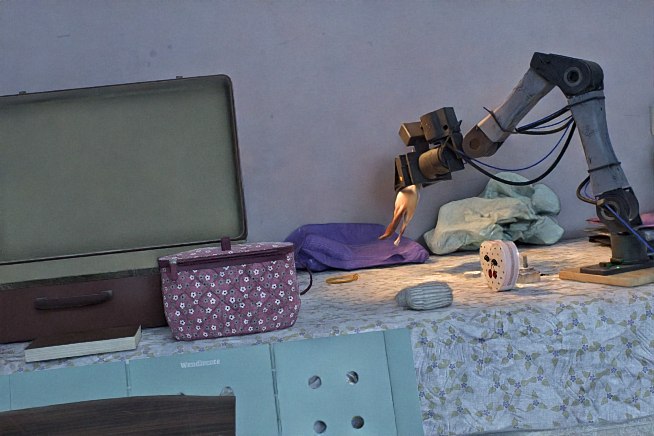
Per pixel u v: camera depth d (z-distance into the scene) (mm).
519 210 2198
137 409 817
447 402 1427
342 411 1378
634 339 1445
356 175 2321
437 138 1828
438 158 1826
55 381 1363
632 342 1445
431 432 1427
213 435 823
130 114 2069
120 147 2059
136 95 2075
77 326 1579
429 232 2282
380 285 1855
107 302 1579
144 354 1399
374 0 2297
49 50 2232
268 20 2276
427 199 2342
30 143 2053
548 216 2370
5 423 806
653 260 1624
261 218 2306
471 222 2186
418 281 1848
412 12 2308
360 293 1771
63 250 2027
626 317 1442
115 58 2248
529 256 2059
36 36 2227
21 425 808
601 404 1449
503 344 1425
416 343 1413
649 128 2385
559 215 2377
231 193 2056
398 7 2304
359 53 2302
